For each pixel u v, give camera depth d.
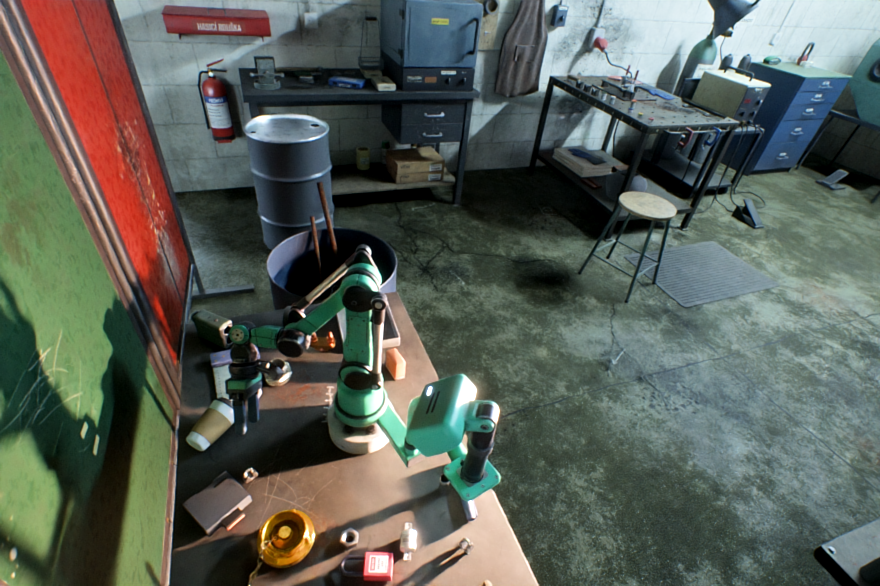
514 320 2.600
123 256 1.359
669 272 3.129
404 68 2.830
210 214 3.195
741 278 3.147
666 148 4.429
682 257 3.301
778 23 4.320
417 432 0.534
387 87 2.875
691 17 3.962
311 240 1.826
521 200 3.786
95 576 0.881
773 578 1.630
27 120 0.929
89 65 1.343
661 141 4.271
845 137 5.163
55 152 1.026
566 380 2.281
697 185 4.002
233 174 3.461
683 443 2.046
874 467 2.039
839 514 1.847
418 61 2.824
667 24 3.924
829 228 3.905
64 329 0.924
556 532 1.687
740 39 4.284
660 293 2.934
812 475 1.977
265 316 1.283
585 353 2.443
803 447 2.088
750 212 3.791
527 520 1.713
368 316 0.789
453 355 2.346
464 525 0.880
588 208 3.786
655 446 2.020
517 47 3.504
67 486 0.835
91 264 1.117
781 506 1.849
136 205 1.578
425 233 3.245
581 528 1.707
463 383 0.565
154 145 1.937
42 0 1.111
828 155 5.338
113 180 1.392
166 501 1.367
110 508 0.991
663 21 3.893
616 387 2.273
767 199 4.277
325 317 0.834
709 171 3.331
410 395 1.114
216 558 0.797
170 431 1.535
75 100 1.206
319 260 1.817
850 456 2.073
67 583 0.785
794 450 2.070
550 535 1.677
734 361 2.497
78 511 0.858
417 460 0.892
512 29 3.425
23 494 0.707
